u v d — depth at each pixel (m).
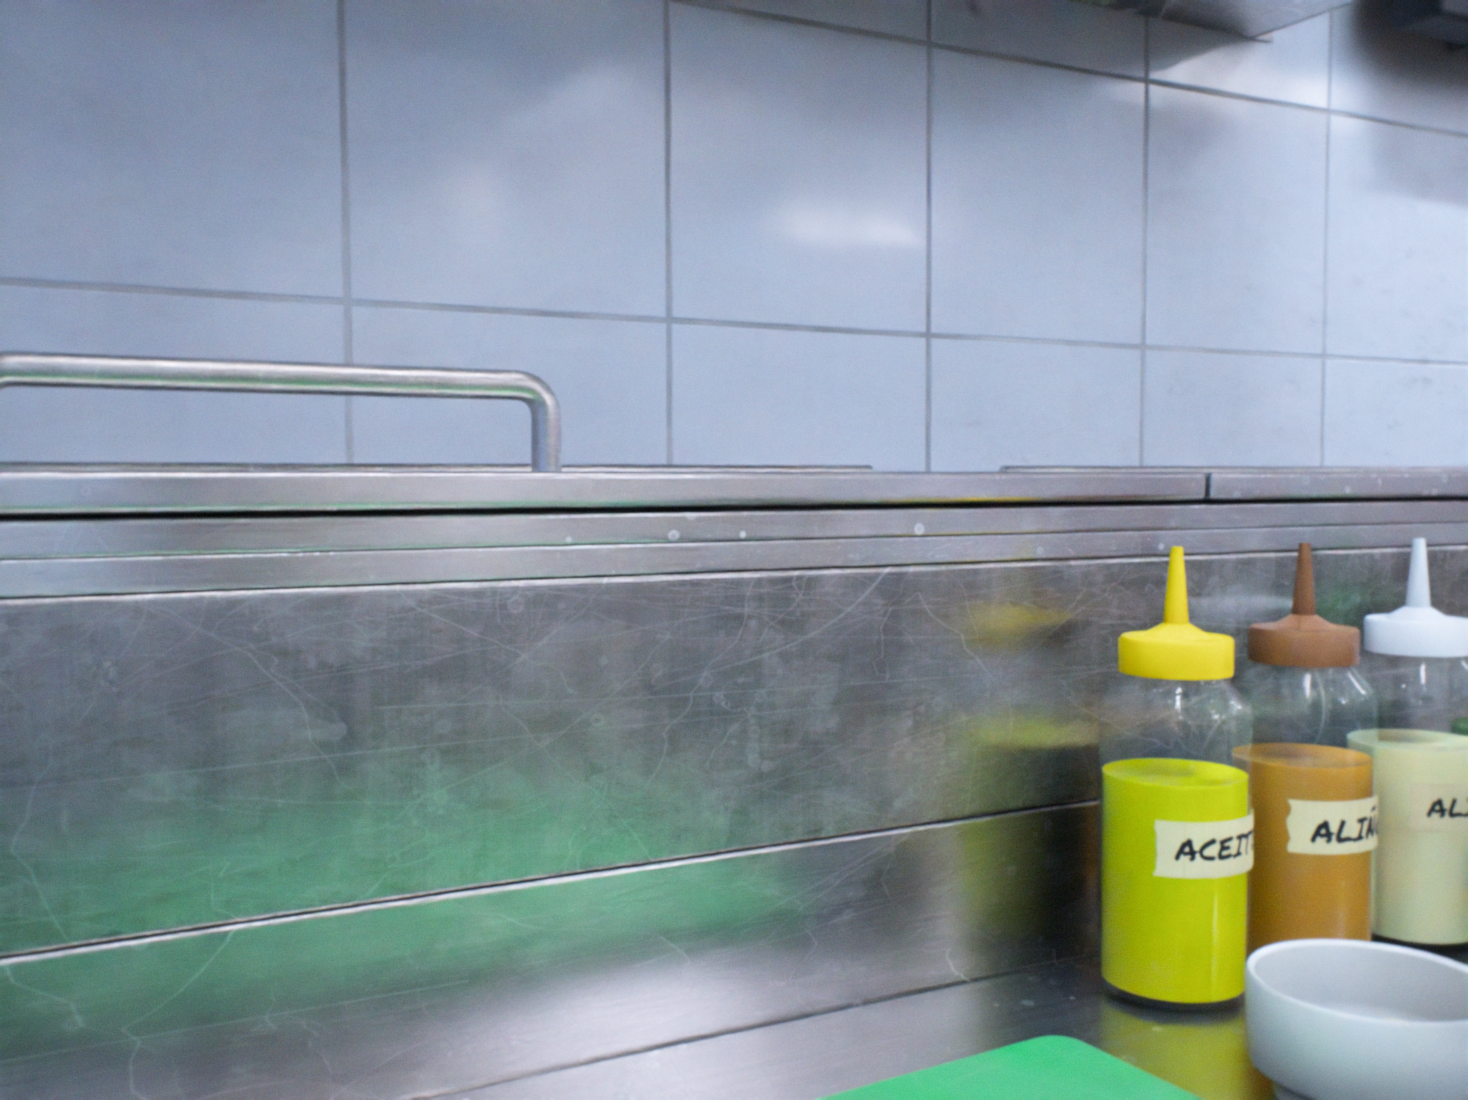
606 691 0.555
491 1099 0.524
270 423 0.781
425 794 0.523
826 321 0.948
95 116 0.734
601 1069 0.550
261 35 0.771
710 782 0.579
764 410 0.928
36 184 0.722
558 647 0.545
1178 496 0.690
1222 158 1.114
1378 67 1.194
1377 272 1.205
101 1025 0.474
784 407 0.936
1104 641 0.677
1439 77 1.231
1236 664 0.720
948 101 0.988
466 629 0.527
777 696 0.593
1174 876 0.601
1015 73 1.014
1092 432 1.063
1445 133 1.240
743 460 0.923
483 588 0.530
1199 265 1.107
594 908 0.557
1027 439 1.034
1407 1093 0.479
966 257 1.001
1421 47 1.219
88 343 0.737
